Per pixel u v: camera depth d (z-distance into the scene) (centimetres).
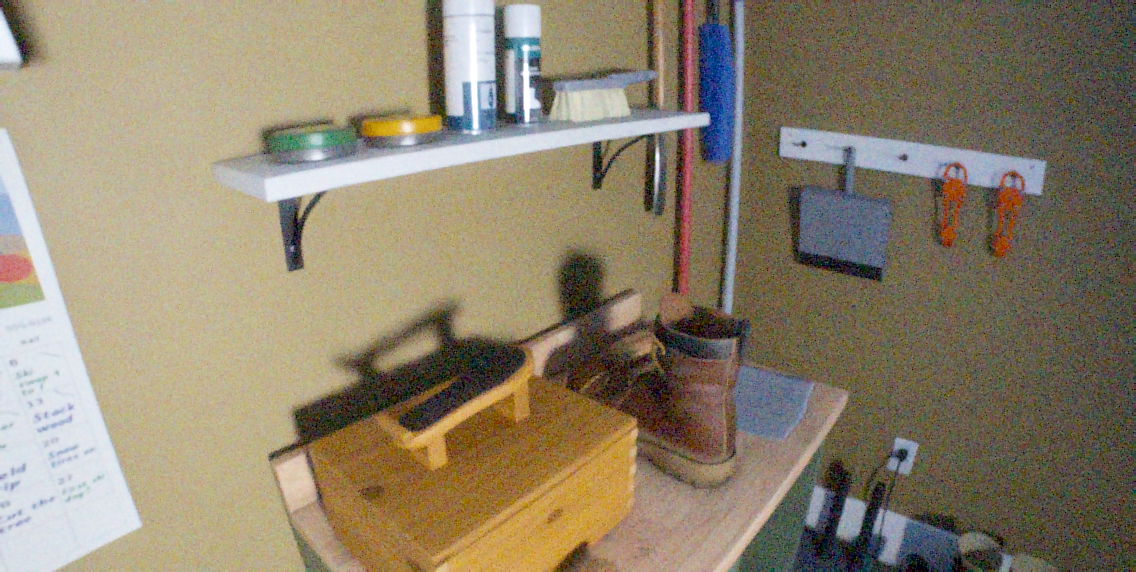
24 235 44.6
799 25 144.7
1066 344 115.8
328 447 59.9
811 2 140.8
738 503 71.7
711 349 69.2
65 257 47.6
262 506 68.5
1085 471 117.9
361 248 75.9
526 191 98.2
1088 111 104.3
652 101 121.8
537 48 77.0
